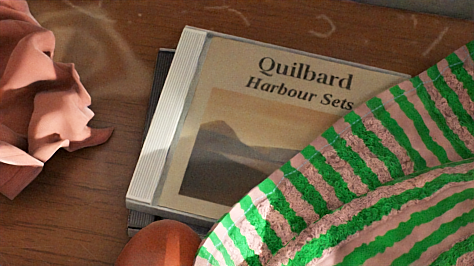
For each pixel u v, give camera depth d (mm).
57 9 792
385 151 712
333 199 695
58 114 717
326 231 672
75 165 734
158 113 730
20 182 703
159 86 751
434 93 745
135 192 703
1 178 702
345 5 797
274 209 689
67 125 719
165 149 717
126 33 783
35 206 720
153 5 795
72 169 733
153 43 780
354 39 783
